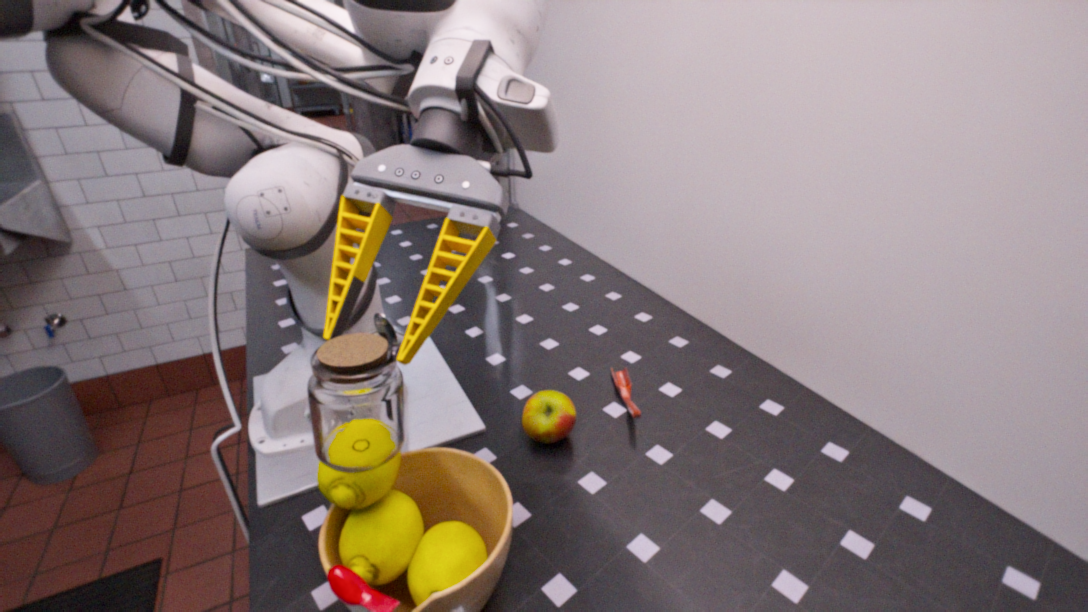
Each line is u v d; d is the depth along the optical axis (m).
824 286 0.762
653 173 1.051
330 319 0.410
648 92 1.010
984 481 0.628
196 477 1.676
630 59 1.036
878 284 0.690
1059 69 0.490
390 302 1.113
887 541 0.581
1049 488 0.571
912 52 0.595
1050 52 0.492
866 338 0.722
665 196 1.034
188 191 1.797
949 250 0.606
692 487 0.653
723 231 0.916
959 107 0.566
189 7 1.591
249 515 0.625
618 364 0.895
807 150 0.738
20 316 1.738
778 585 0.537
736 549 0.575
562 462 0.694
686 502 0.633
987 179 0.558
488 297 1.127
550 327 1.009
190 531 1.494
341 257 0.428
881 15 0.615
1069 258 0.513
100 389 1.935
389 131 5.020
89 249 1.743
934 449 0.673
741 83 0.813
